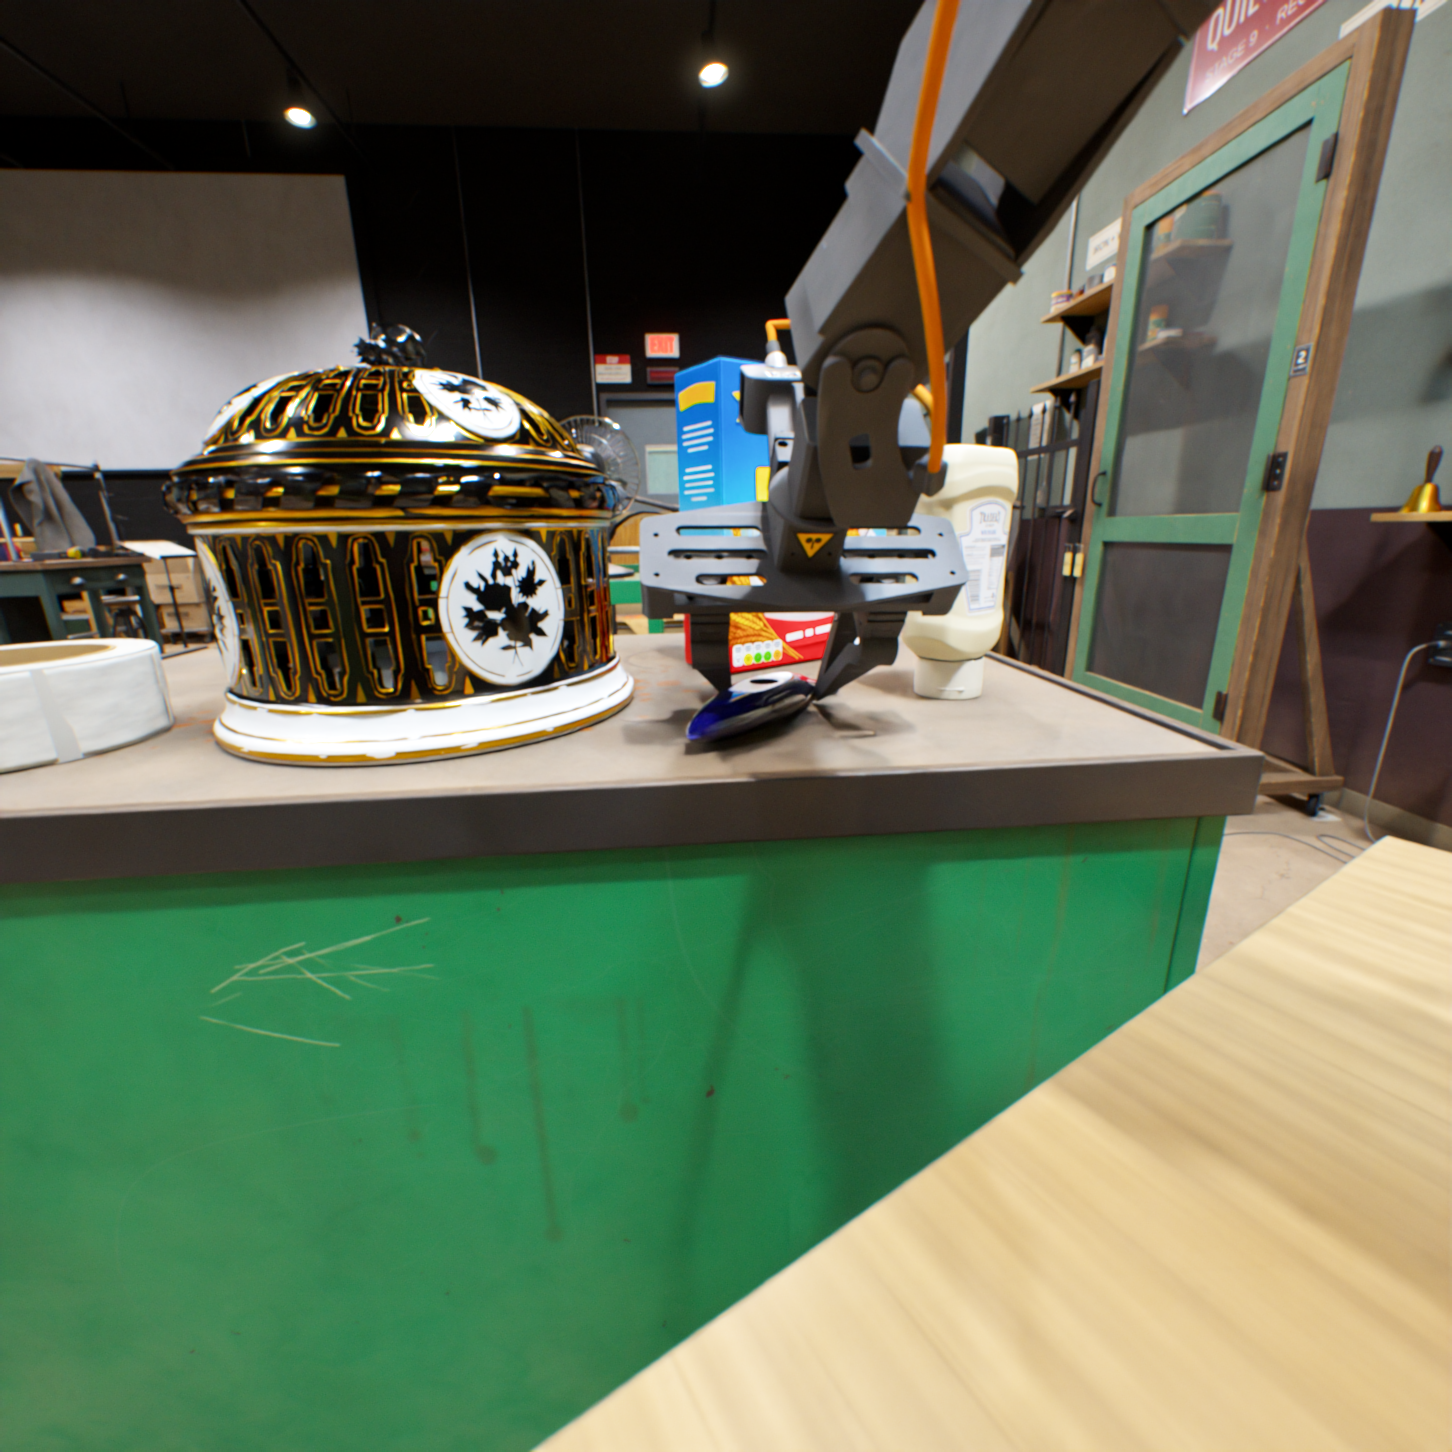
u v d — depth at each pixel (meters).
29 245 5.987
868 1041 0.329
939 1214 0.163
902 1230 0.160
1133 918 0.322
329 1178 0.325
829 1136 0.344
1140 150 3.053
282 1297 0.343
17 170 5.833
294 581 0.300
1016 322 4.170
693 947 0.306
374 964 0.295
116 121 5.820
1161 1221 0.160
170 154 5.914
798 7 4.735
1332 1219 0.160
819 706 0.404
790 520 0.268
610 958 0.304
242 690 0.335
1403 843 0.343
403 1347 0.360
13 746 0.314
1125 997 0.335
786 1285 0.149
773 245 6.496
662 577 0.294
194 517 0.305
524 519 0.324
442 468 0.296
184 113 5.765
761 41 5.057
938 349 0.183
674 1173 0.342
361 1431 0.375
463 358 6.544
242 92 5.510
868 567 0.304
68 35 4.852
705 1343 0.138
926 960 0.318
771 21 4.860
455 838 0.275
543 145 6.121
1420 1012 0.226
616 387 6.728
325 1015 0.300
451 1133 0.323
